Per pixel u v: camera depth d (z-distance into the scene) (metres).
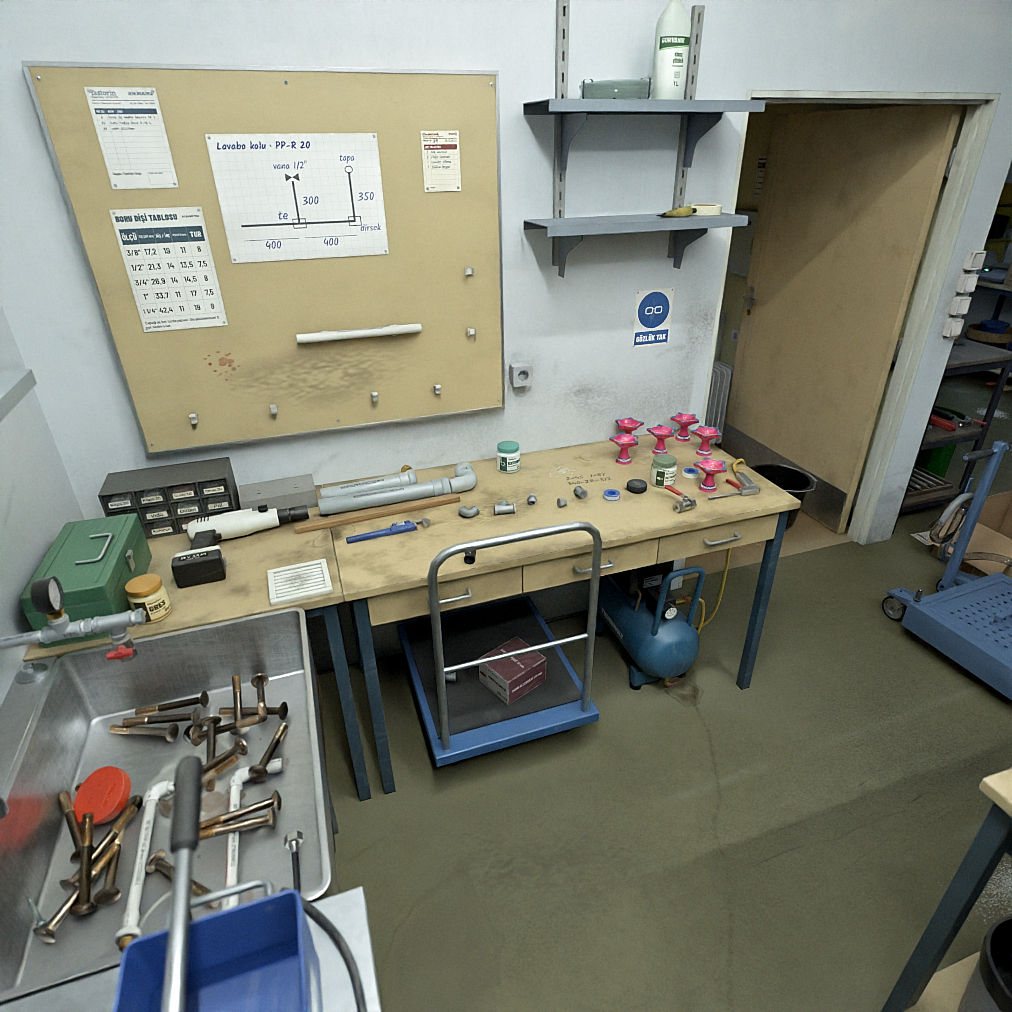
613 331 2.249
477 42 1.725
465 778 2.080
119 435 1.882
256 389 1.902
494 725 2.032
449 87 1.710
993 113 2.347
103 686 1.491
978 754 2.137
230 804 1.291
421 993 1.553
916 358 2.789
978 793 2.010
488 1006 1.528
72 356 1.752
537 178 1.933
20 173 1.543
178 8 1.501
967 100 2.325
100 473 1.913
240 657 1.575
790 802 1.990
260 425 1.954
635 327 2.268
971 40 2.187
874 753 2.146
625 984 1.565
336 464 2.141
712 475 2.054
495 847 1.874
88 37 1.474
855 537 3.266
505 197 1.928
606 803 1.995
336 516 1.921
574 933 1.667
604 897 1.746
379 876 1.804
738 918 1.695
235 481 2.056
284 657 1.616
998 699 2.346
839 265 3.032
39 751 1.256
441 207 1.839
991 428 4.541
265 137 1.627
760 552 3.204
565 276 2.101
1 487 1.480
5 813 0.937
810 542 3.279
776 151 3.282
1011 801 1.035
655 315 2.272
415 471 2.226
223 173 1.633
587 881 1.784
